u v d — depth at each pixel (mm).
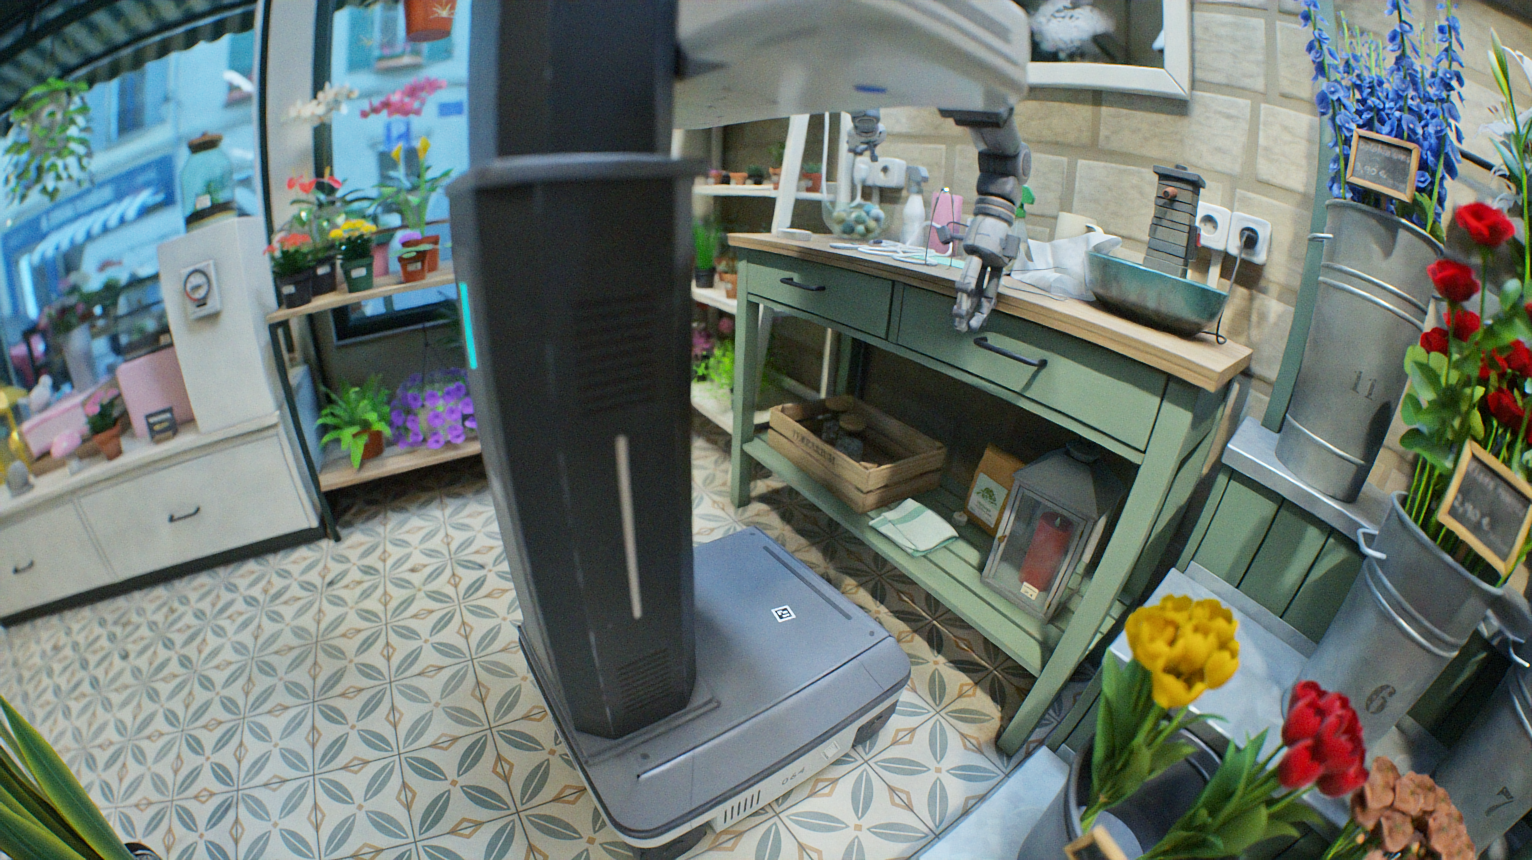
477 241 345
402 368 1750
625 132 354
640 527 502
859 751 899
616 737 625
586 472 443
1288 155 473
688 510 561
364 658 1005
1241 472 542
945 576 1023
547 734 908
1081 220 806
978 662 1083
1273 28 371
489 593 1245
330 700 885
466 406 1484
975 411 1321
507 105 316
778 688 736
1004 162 582
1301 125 423
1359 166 261
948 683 1036
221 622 998
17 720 168
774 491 1720
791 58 313
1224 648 336
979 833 546
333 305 1108
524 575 530
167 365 994
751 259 1248
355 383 1670
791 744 708
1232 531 572
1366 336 332
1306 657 453
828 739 747
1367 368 341
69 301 734
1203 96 571
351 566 1278
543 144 328
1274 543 508
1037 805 569
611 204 355
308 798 674
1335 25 239
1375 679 248
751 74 370
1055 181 935
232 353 991
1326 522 422
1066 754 621
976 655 1102
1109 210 850
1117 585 633
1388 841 125
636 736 643
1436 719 215
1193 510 840
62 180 523
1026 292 728
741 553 1017
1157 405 538
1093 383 616
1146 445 568
